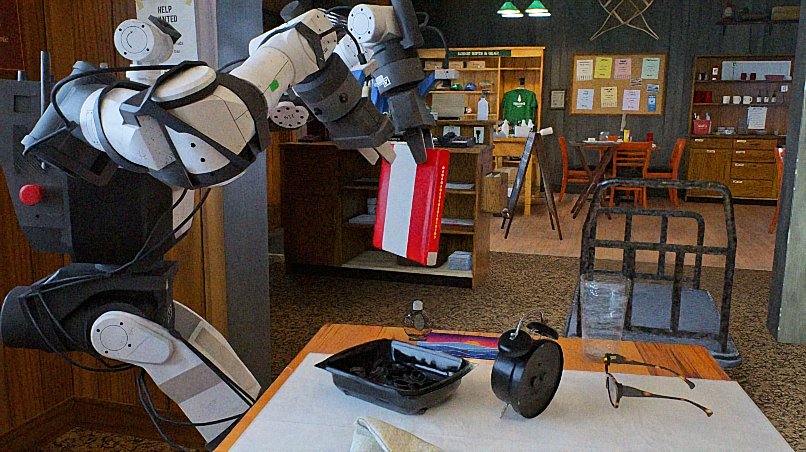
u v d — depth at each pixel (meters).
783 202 3.640
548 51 9.677
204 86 0.770
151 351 1.196
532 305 4.228
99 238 1.138
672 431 0.960
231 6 2.213
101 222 1.129
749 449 0.911
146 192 1.119
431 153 1.196
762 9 8.813
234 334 2.356
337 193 4.711
